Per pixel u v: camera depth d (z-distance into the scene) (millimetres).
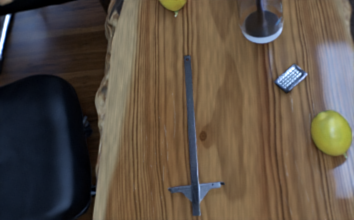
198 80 831
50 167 1176
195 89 824
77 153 1212
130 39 905
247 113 782
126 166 787
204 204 729
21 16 2089
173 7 885
